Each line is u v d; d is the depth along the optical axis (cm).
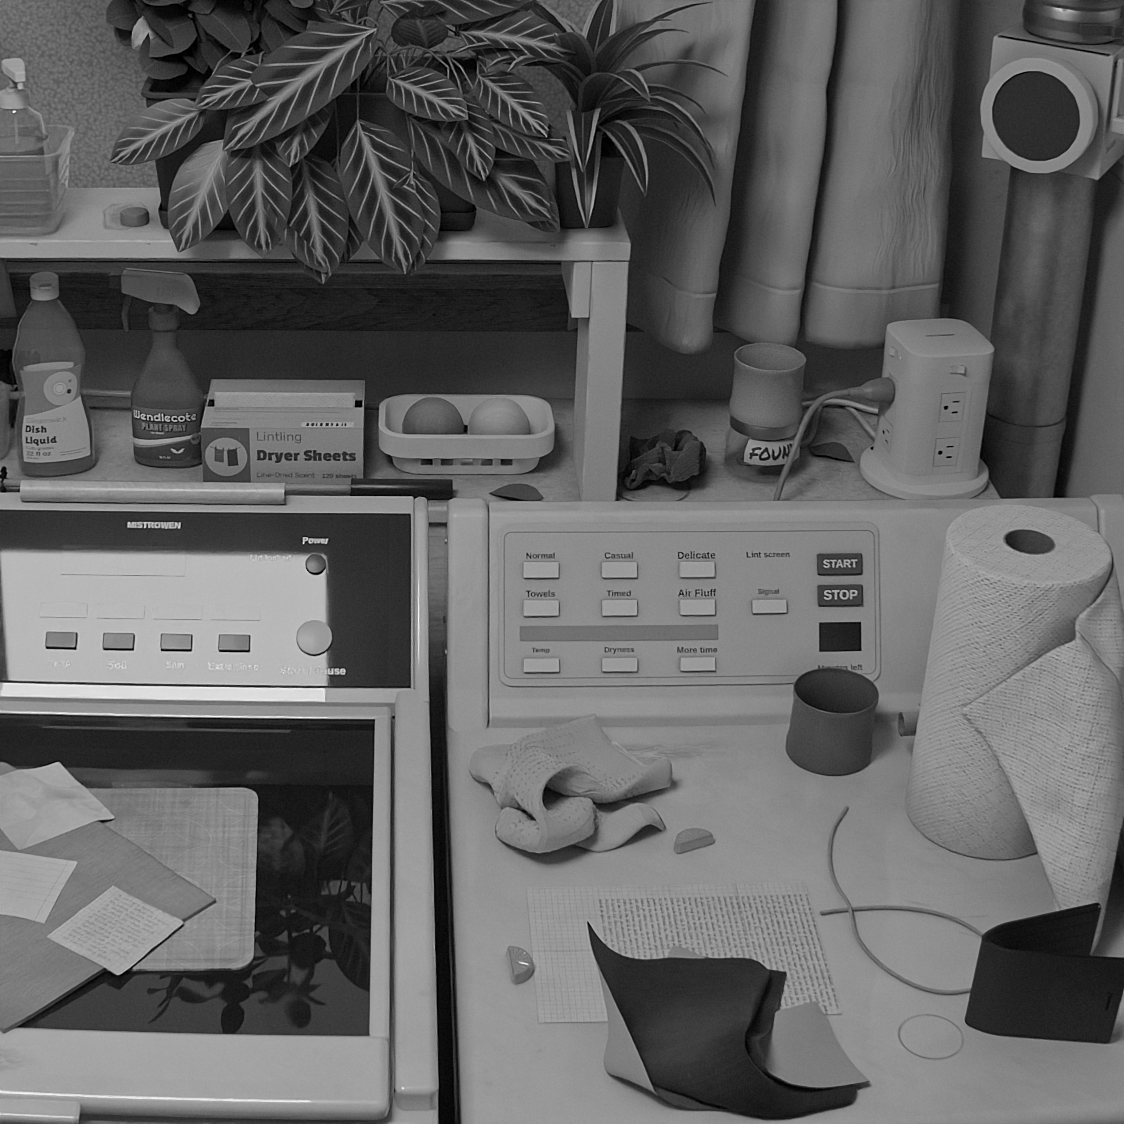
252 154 188.8
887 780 171.9
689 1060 134.3
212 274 223.4
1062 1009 137.7
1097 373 218.3
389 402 219.2
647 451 214.7
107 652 179.3
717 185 209.0
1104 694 148.4
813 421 226.4
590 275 198.2
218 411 212.3
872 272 215.1
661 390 233.8
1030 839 159.9
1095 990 136.5
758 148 213.7
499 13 190.8
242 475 210.7
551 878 159.2
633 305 223.3
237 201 189.0
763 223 215.0
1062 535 157.5
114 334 230.2
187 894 149.9
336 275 223.6
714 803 169.0
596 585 182.6
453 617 182.0
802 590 182.8
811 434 223.0
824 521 184.1
